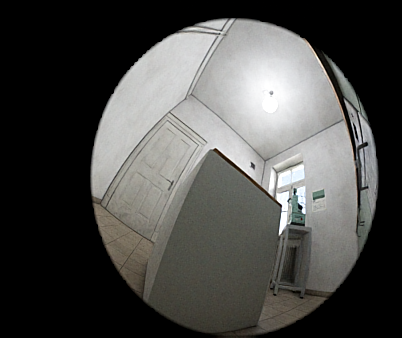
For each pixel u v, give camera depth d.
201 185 0.480
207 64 2.120
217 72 2.253
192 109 2.773
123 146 1.261
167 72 1.189
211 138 2.921
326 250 1.297
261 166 3.908
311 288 1.127
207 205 0.473
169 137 2.223
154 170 1.883
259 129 3.240
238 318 0.369
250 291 0.462
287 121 2.741
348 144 1.689
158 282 0.264
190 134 2.544
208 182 0.504
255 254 0.551
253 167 3.629
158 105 1.646
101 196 1.084
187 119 2.606
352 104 0.217
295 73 1.771
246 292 0.448
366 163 0.270
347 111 0.280
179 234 0.371
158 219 1.752
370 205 0.304
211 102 2.973
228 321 0.339
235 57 1.884
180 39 0.842
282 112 2.606
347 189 1.436
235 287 0.426
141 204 1.600
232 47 1.712
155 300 0.230
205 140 2.733
